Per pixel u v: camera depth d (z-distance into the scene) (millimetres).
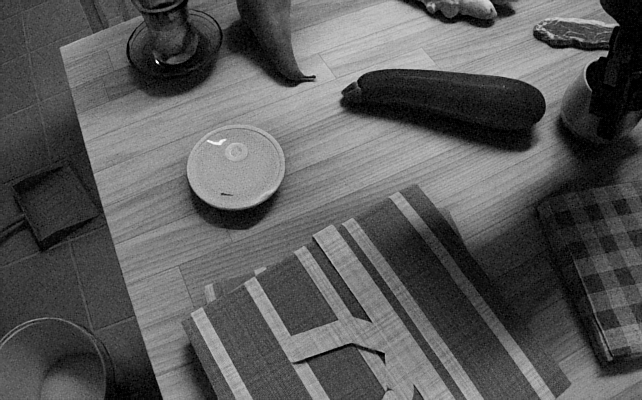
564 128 433
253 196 428
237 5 534
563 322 345
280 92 507
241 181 437
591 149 416
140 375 1250
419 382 304
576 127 402
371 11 549
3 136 1750
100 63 571
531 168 418
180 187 468
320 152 464
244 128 465
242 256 424
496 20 517
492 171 424
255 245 427
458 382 301
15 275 1455
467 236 398
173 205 459
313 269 359
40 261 1467
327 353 327
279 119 490
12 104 1826
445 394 297
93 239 1477
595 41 469
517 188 411
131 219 459
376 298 339
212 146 461
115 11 2006
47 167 1644
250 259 421
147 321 407
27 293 1419
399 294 339
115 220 461
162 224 451
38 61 1926
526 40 496
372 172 444
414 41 517
